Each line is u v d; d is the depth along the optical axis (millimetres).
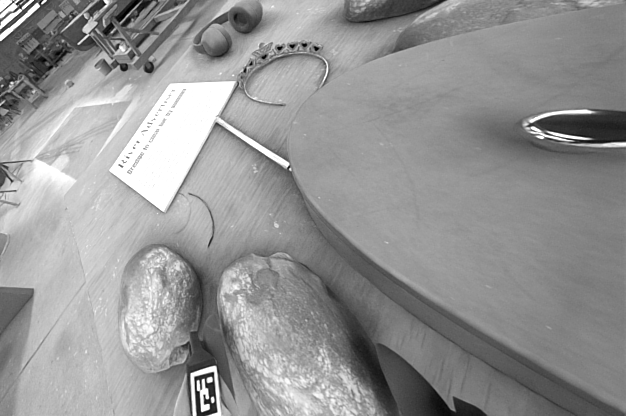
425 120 139
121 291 222
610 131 101
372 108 159
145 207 337
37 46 11326
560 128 105
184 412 112
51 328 1146
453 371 138
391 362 117
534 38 141
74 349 1002
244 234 230
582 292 92
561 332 90
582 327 90
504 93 131
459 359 139
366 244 120
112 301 274
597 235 97
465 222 110
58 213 1805
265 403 132
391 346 149
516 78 133
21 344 1203
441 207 115
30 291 1370
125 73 3150
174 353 194
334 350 128
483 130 125
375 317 157
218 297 178
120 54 2637
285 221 215
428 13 225
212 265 230
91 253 347
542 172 109
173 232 281
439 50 161
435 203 117
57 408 911
